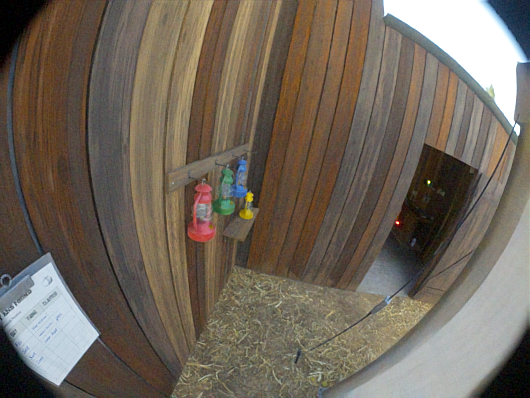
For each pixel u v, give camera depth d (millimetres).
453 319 416
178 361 969
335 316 1887
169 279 792
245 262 2392
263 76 1526
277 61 1523
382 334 1623
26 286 141
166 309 786
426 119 1417
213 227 845
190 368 1114
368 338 1587
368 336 1613
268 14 1087
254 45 1070
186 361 1140
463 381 207
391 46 1244
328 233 2042
